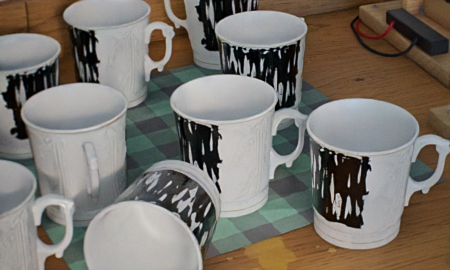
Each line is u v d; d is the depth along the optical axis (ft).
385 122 2.568
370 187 2.397
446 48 3.409
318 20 3.841
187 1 3.364
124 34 3.036
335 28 3.771
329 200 2.452
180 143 2.579
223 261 2.457
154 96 3.254
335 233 2.498
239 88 2.701
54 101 2.637
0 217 2.092
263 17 3.113
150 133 3.031
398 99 3.244
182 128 2.531
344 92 3.289
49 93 2.623
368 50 3.590
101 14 3.245
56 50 2.892
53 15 3.458
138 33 3.079
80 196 2.524
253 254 2.484
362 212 2.437
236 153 2.520
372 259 2.465
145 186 2.273
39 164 2.513
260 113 2.499
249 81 2.685
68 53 3.543
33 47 2.965
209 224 2.319
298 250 2.500
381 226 2.474
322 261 2.458
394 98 3.251
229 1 3.301
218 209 2.437
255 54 2.892
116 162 2.544
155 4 3.601
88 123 2.690
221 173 2.545
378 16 3.721
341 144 2.606
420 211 2.657
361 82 3.356
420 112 3.163
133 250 2.407
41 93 2.605
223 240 2.530
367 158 2.347
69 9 3.147
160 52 3.576
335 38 3.686
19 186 2.296
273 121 2.583
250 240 2.530
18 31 3.429
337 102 2.557
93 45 3.038
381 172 2.379
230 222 2.603
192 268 2.330
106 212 2.201
